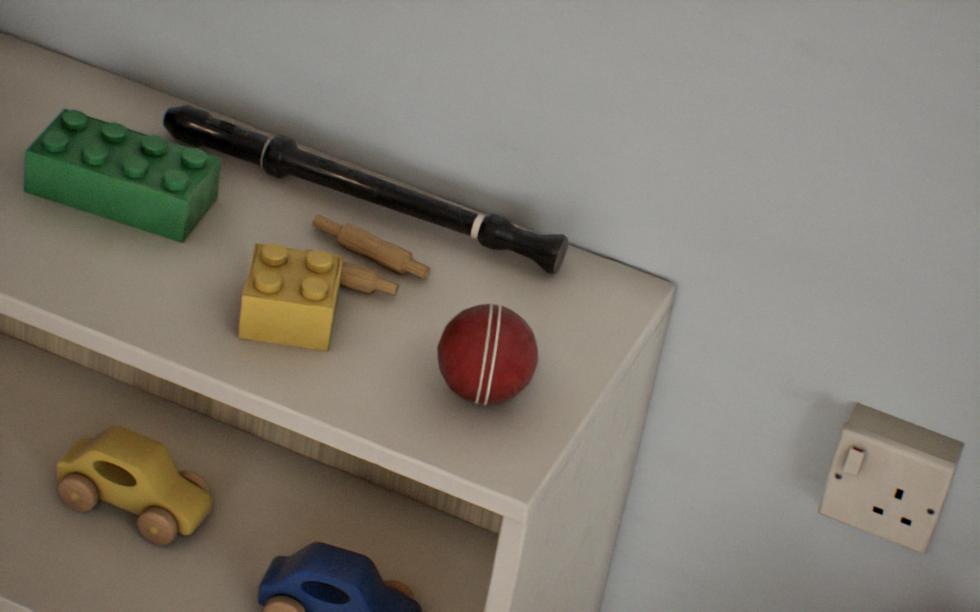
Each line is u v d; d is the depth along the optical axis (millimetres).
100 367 2193
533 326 1845
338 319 1818
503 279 1884
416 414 1748
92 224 1864
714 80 1811
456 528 2106
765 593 2044
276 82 1969
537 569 1797
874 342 1874
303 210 1916
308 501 2105
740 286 1896
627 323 1864
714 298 1911
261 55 1961
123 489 2036
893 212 1810
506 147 1915
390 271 1872
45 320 1780
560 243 1880
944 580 1965
